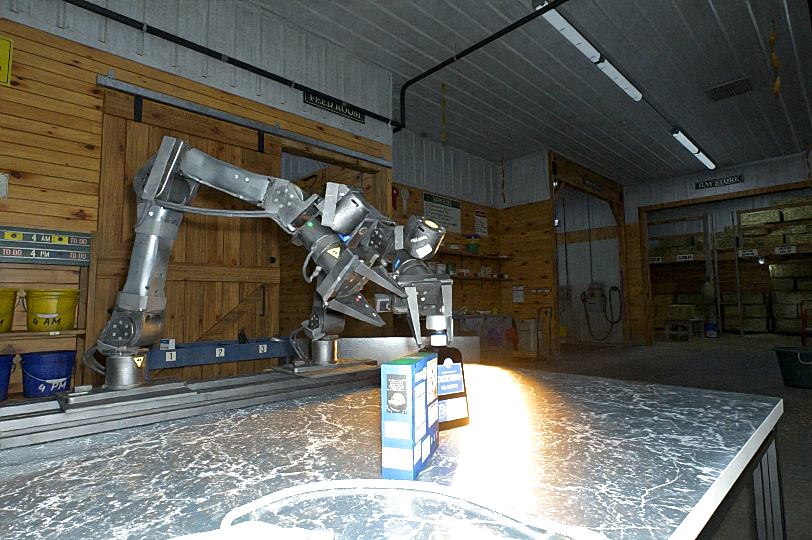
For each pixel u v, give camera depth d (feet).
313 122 13.660
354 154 14.434
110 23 9.960
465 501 1.413
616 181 31.200
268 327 11.914
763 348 28.506
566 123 20.927
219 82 11.640
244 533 1.182
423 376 1.750
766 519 2.778
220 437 2.134
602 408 2.628
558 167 25.367
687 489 1.484
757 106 19.339
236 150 11.635
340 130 14.383
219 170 2.476
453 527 1.250
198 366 10.582
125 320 2.441
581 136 22.721
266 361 11.805
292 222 2.363
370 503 1.407
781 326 37.971
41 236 7.834
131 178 9.865
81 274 9.142
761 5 12.797
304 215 2.444
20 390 8.462
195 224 10.767
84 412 2.197
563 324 35.581
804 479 7.667
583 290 34.519
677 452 1.849
